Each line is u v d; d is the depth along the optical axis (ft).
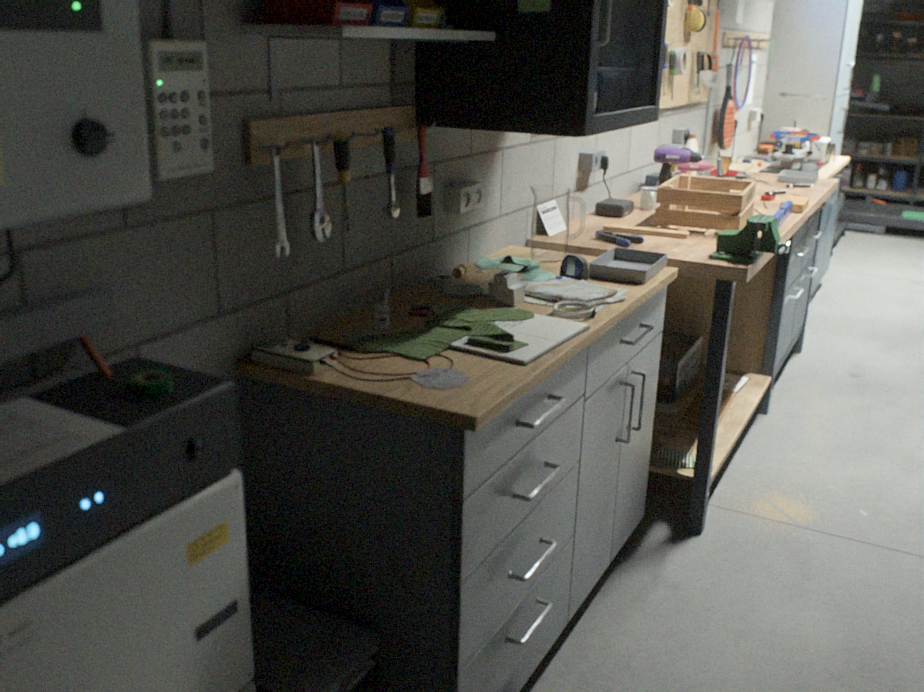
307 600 6.024
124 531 4.062
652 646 7.759
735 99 17.294
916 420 12.666
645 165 12.796
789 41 19.155
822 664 7.565
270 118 5.567
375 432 5.345
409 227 7.330
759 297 12.479
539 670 7.429
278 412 5.675
